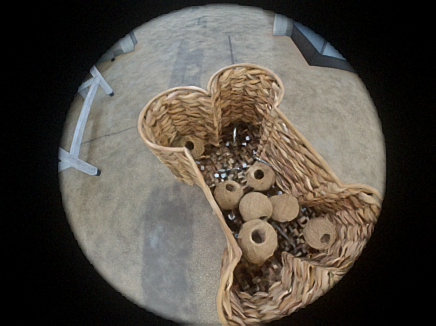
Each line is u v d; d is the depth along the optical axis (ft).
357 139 1.590
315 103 1.825
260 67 1.035
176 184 1.505
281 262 1.157
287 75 2.059
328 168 0.706
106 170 1.617
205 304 1.081
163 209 1.414
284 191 1.385
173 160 0.970
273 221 1.292
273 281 1.101
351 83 1.986
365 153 1.514
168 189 1.489
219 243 1.273
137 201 1.457
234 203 1.165
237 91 1.280
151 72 2.279
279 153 1.094
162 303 1.086
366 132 1.623
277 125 0.933
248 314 0.710
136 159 1.647
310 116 1.745
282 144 1.008
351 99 1.844
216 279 1.160
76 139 1.300
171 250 1.267
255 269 1.151
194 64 2.273
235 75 1.109
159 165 1.600
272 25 2.814
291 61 2.201
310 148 0.758
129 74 2.324
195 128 1.419
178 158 0.917
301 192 1.077
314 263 0.903
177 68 2.261
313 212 1.296
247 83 1.192
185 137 1.400
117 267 1.211
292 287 0.826
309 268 0.709
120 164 1.635
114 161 1.656
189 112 1.185
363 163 1.470
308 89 1.930
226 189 1.172
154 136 1.023
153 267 1.213
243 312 0.726
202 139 1.599
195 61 2.307
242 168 1.471
